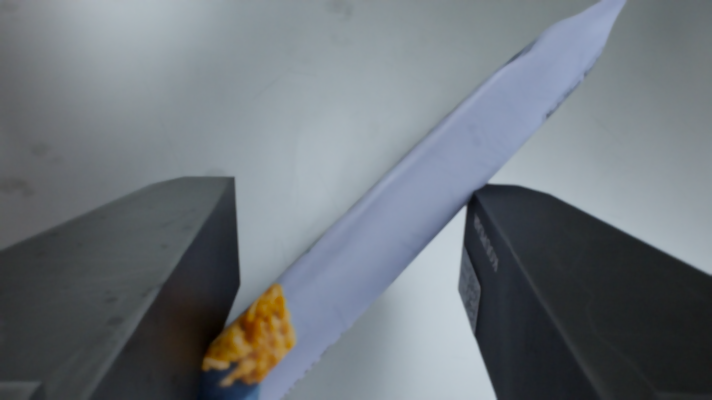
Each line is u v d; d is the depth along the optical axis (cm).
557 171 17.5
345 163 15.9
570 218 9.6
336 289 9.7
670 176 18.5
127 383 5.9
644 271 7.8
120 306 6.5
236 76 15.7
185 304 8.0
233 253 11.2
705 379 5.6
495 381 8.9
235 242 11.4
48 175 14.0
